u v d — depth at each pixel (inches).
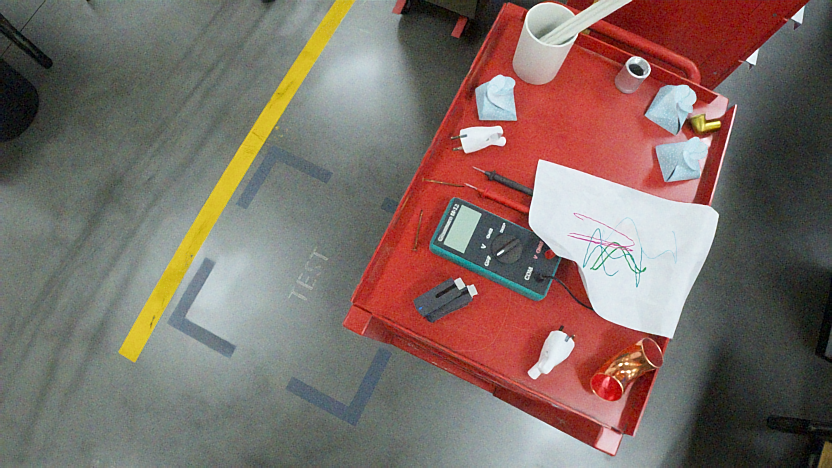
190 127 67.37
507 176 26.52
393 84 69.07
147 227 63.41
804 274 61.53
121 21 72.62
